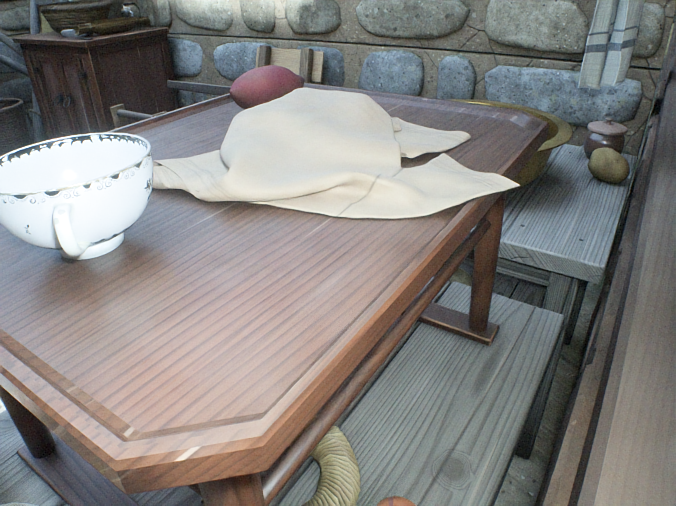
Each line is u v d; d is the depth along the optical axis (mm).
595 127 968
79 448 174
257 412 185
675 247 528
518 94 1463
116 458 159
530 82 1429
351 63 1755
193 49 2142
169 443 164
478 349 599
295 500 434
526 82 1435
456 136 451
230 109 574
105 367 207
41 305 247
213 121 532
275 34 1898
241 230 312
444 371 569
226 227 316
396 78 1661
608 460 304
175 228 317
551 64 1392
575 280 734
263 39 1923
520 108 970
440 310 650
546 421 1036
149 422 181
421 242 293
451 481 446
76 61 1955
